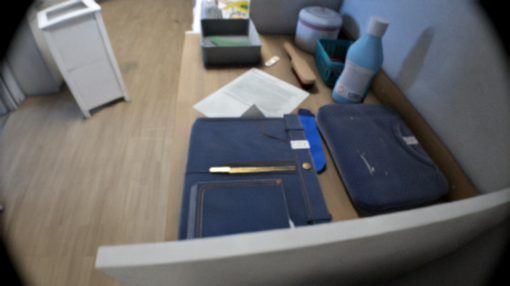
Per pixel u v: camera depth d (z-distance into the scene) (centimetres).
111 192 139.6
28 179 138.5
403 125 58.2
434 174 48.3
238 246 19.6
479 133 43.2
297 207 42.0
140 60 237.9
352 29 85.9
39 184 137.3
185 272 21.2
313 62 84.4
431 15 51.2
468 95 44.9
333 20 79.2
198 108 63.2
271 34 97.1
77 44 141.9
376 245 24.8
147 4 349.3
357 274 41.9
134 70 225.3
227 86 70.7
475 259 43.7
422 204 49.0
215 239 19.8
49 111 180.7
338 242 20.7
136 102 194.5
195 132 51.8
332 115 57.7
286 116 56.9
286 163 48.2
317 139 57.3
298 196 43.5
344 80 64.6
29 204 127.6
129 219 129.9
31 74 176.5
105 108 187.3
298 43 89.0
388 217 22.3
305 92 71.8
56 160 150.5
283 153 49.9
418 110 59.5
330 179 51.6
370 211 45.0
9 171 140.2
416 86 59.4
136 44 260.3
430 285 56.4
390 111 61.2
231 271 23.2
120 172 149.4
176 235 41.1
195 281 24.8
